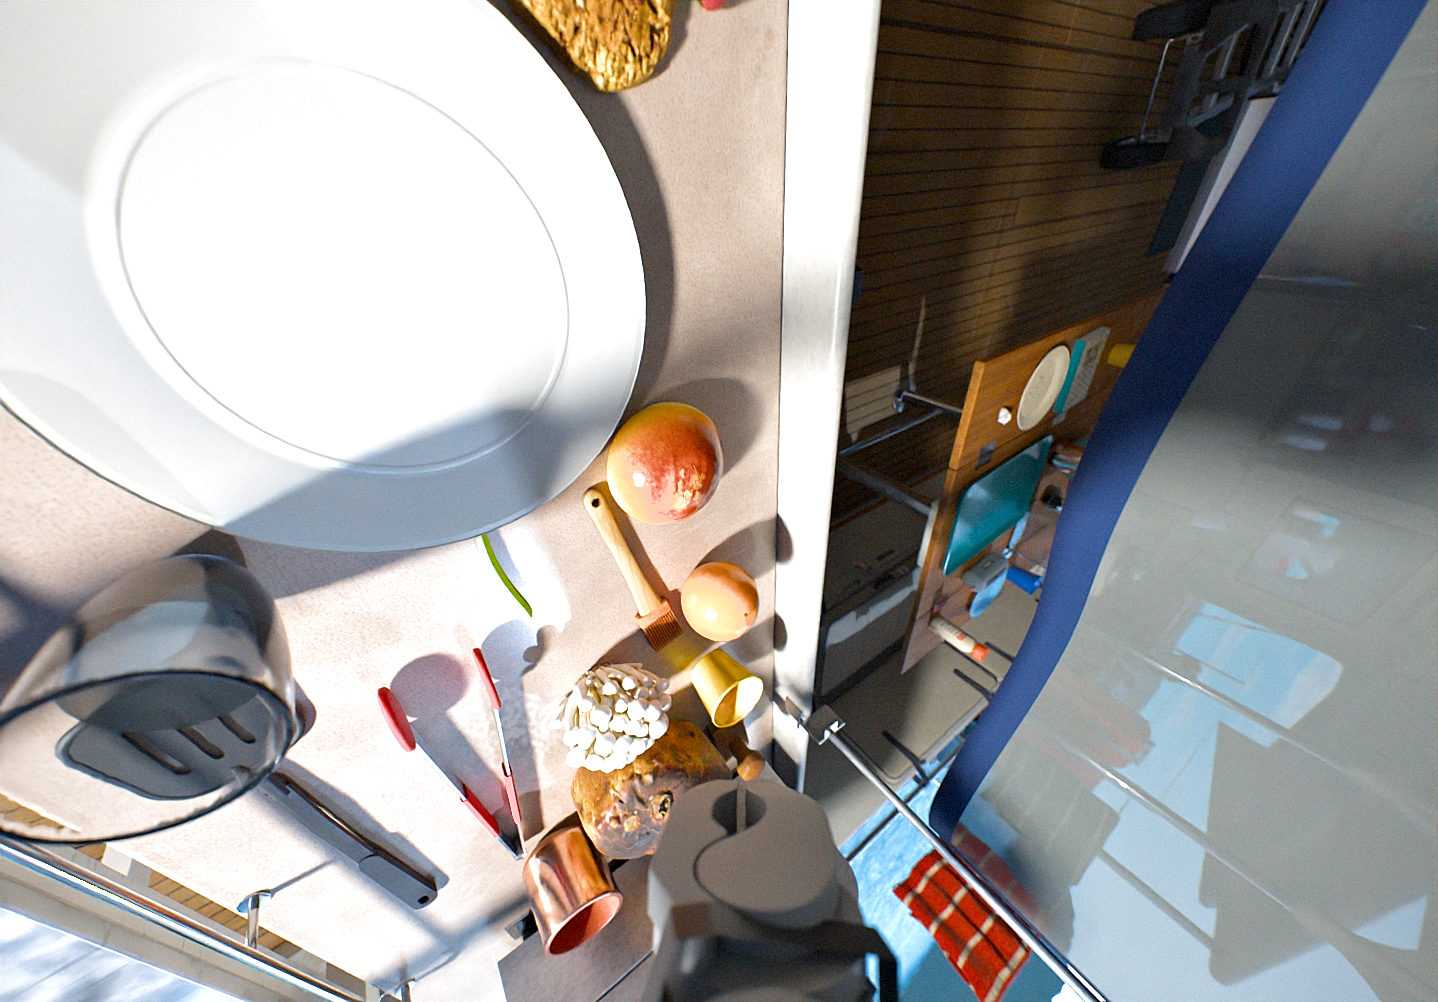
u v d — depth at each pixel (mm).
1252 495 218
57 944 302
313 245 223
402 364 263
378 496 282
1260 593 233
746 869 154
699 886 145
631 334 318
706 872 152
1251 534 224
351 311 241
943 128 1584
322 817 355
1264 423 209
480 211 253
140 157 185
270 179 207
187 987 370
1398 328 180
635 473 345
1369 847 273
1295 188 199
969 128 1652
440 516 302
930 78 1466
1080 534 294
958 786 469
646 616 464
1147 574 275
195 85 185
